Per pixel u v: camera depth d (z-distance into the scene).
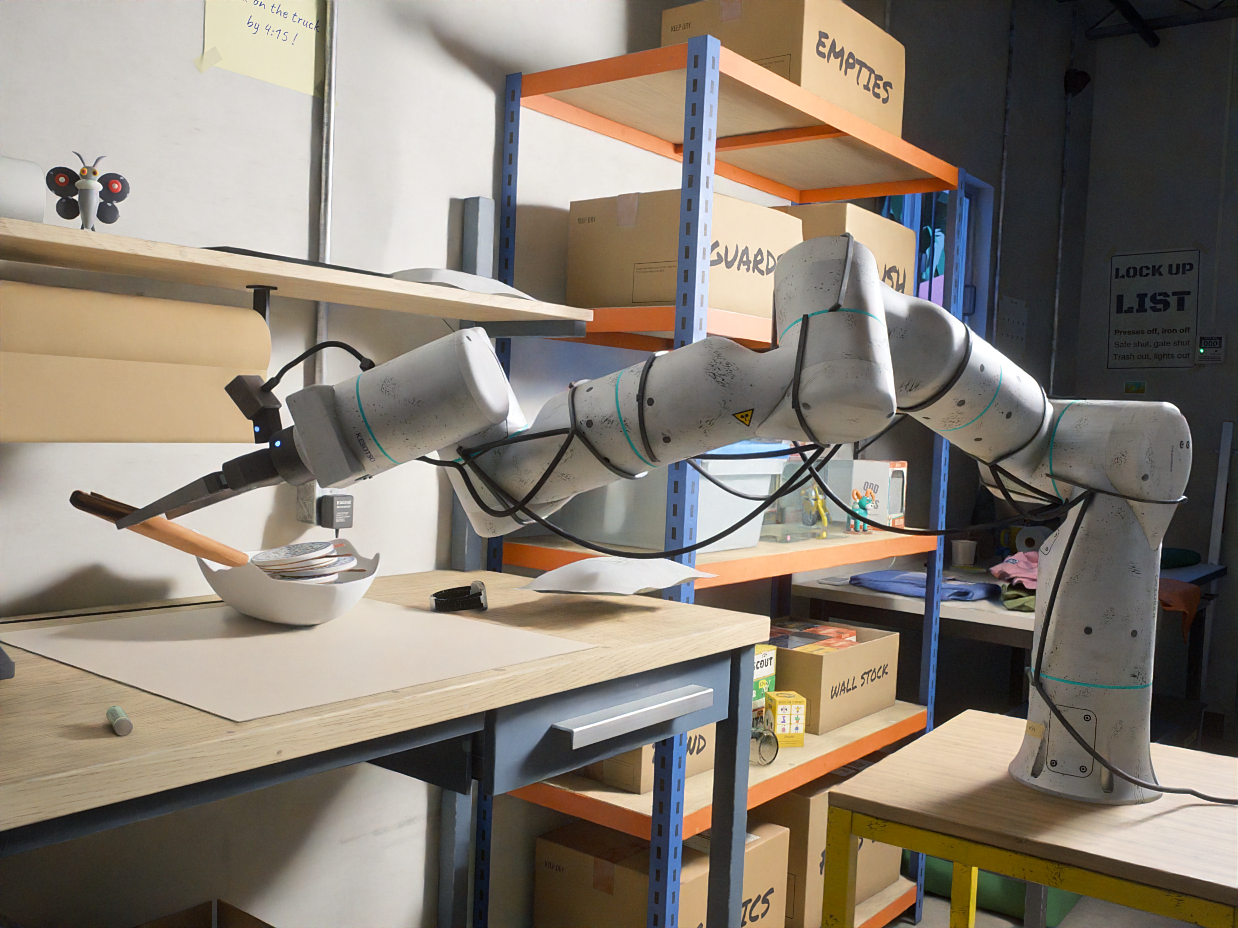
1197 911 1.012
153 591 1.617
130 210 1.555
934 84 3.593
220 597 1.495
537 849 2.243
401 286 1.569
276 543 1.774
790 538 2.396
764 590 2.964
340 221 1.831
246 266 1.377
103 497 1.178
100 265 1.393
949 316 1.113
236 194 1.680
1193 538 4.666
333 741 1.072
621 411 1.097
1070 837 1.101
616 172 2.374
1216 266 4.594
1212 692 4.629
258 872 1.788
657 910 1.905
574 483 1.155
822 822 2.465
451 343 1.084
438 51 1.970
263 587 1.393
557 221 2.240
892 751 3.669
